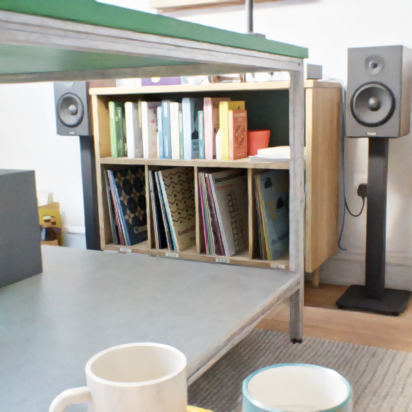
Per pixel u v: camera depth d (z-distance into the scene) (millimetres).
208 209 2244
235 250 2292
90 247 2712
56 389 1080
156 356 532
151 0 2582
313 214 2069
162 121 2294
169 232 2345
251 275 1755
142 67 1893
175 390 475
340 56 2260
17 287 1692
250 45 1325
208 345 1259
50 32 786
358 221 2335
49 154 2984
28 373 1147
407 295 2194
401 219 2260
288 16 2324
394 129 1952
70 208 2981
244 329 1430
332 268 2397
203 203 2259
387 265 2298
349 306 2104
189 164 2230
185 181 2462
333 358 1710
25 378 1126
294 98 1698
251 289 1625
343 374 1604
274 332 1906
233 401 1480
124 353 530
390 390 1512
